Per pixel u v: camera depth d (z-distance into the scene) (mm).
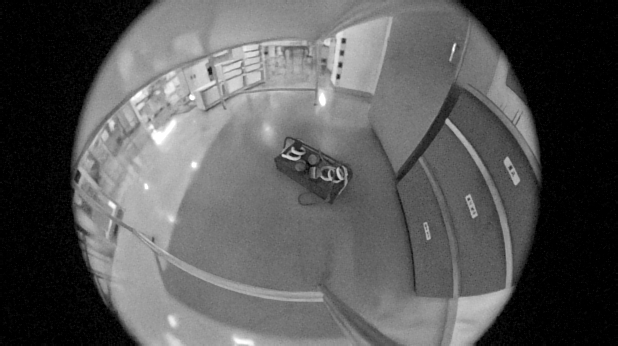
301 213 716
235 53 1366
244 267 530
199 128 1208
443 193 384
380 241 626
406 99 623
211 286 436
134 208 557
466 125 225
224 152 965
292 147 812
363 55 1263
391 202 766
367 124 1286
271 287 487
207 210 682
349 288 491
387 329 312
